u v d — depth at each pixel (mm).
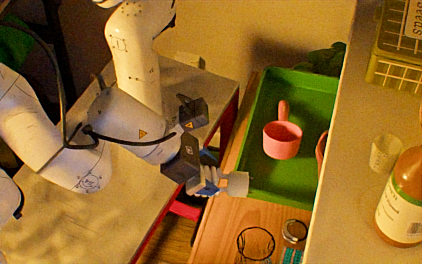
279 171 1396
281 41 1977
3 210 948
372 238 707
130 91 1323
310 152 1432
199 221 1428
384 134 806
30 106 855
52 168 870
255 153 1428
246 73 2129
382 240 706
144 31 1203
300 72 1539
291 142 1359
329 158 780
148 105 1362
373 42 871
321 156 1279
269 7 1887
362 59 896
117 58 1260
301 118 1498
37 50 2343
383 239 700
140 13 1204
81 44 2249
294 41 1962
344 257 691
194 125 939
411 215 643
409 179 616
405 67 819
